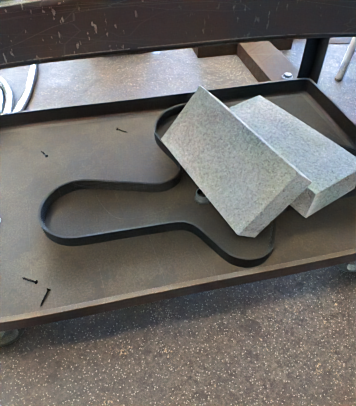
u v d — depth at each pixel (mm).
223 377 497
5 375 498
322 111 748
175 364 512
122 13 180
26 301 444
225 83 1114
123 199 570
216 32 198
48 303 441
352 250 451
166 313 568
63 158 648
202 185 528
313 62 765
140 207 556
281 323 553
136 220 537
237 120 507
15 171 623
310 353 517
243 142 492
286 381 490
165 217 540
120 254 492
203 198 549
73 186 580
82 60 1249
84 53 191
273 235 488
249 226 468
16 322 403
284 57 1133
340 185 501
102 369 508
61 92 1087
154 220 536
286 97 792
